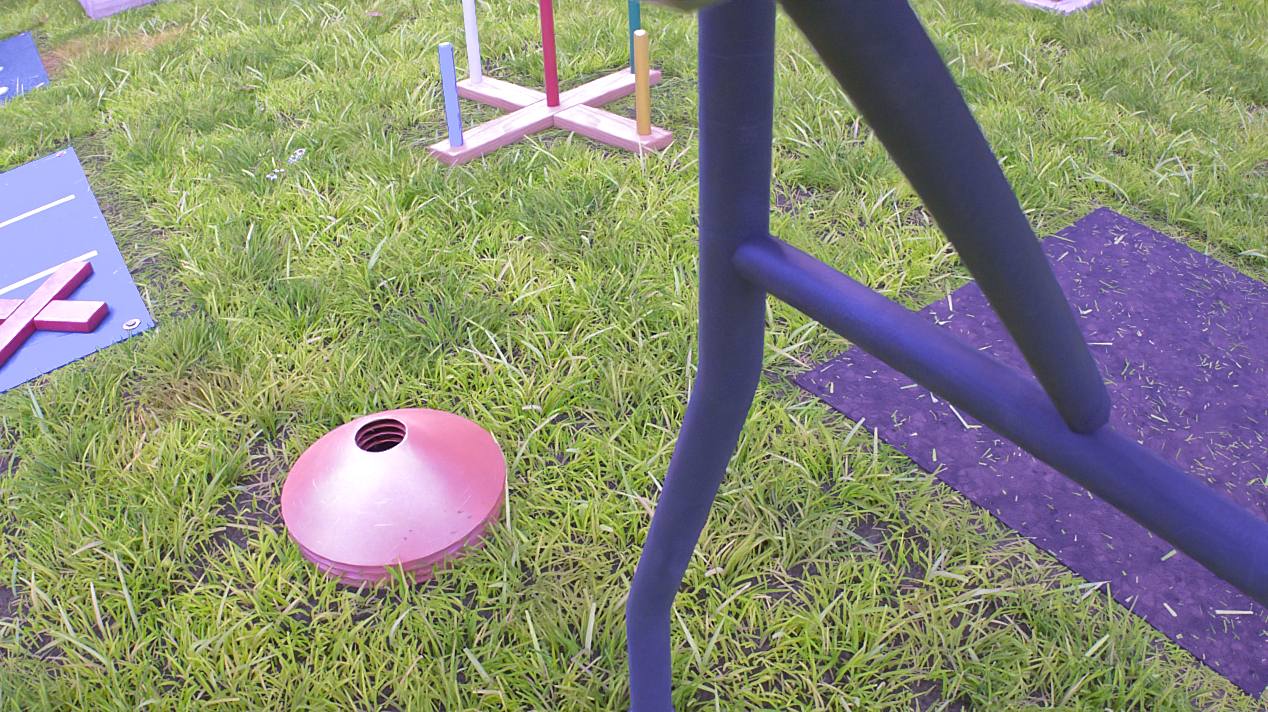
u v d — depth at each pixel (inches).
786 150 52.74
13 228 50.55
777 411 34.24
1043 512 29.57
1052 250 43.16
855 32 4.40
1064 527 28.96
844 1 4.24
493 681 24.88
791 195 48.38
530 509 30.99
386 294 41.08
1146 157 52.39
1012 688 24.11
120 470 30.94
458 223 46.95
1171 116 55.56
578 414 34.83
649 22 70.67
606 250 42.46
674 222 45.36
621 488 31.52
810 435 32.13
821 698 24.69
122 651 26.20
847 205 47.36
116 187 54.29
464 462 30.19
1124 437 9.36
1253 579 7.96
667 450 32.52
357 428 29.96
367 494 28.51
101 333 40.41
